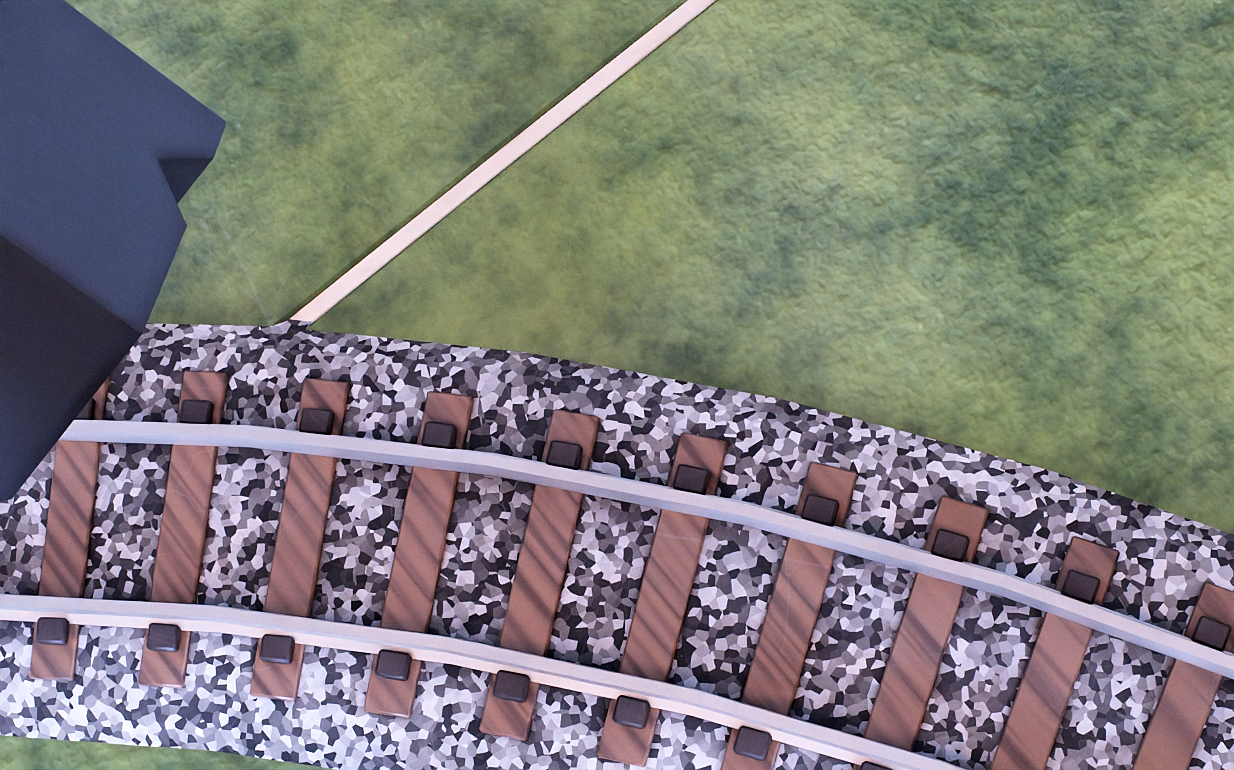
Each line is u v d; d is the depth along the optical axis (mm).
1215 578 441
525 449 469
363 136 497
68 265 64
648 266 479
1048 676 439
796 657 448
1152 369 457
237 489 477
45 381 65
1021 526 449
